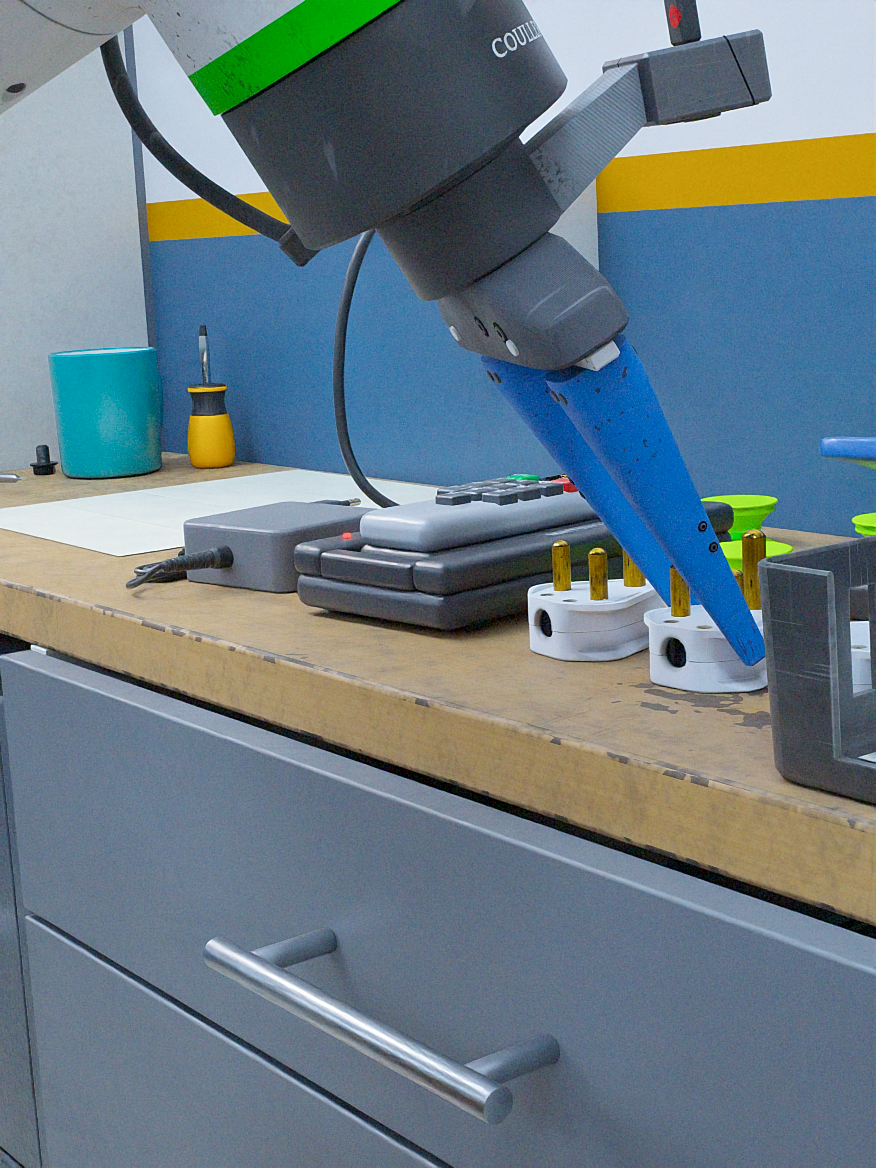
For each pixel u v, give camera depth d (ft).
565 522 2.672
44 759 2.874
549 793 1.958
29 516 3.771
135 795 2.633
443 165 1.775
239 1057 2.499
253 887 2.393
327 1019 2.007
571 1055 1.900
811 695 1.672
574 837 1.923
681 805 1.793
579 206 3.403
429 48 1.748
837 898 1.646
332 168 1.794
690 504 1.951
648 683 2.135
